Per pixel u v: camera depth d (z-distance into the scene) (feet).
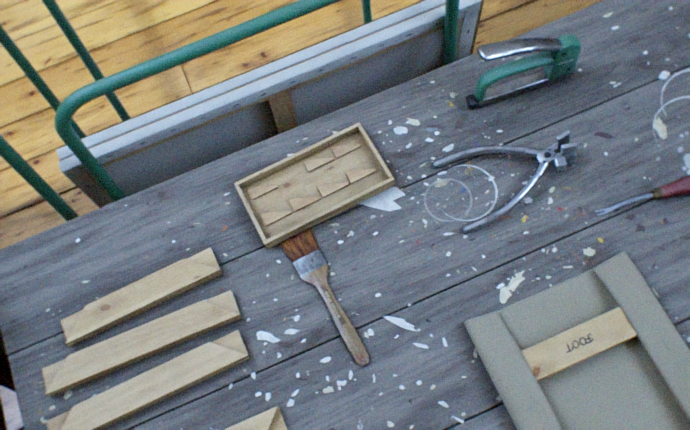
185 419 3.579
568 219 3.815
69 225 4.079
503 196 3.903
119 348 3.698
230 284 3.845
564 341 3.493
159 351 3.721
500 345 3.520
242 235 3.954
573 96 4.112
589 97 4.099
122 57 7.855
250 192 4.020
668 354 3.418
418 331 3.648
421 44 4.883
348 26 7.742
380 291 3.752
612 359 3.502
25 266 3.999
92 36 8.014
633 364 3.483
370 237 3.879
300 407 3.550
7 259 4.029
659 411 3.386
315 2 3.890
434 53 5.068
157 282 3.826
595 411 3.412
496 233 3.821
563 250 3.749
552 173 3.931
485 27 7.571
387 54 4.818
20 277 3.977
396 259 3.815
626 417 3.389
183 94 7.585
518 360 3.471
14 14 8.251
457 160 3.992
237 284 3.841
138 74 3.813
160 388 3.591
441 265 3.778
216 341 3.684
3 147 4.060
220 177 4.113
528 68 3.937
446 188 3.954
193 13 8.011
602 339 3.480
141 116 4.436
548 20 7.533
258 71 4.493
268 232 3.925
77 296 3.899
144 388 3.601
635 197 3.765
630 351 3.509
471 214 3.878
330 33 7.727
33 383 3.726
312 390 3.579
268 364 3.652
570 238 3.772
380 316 3.699
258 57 7.688
